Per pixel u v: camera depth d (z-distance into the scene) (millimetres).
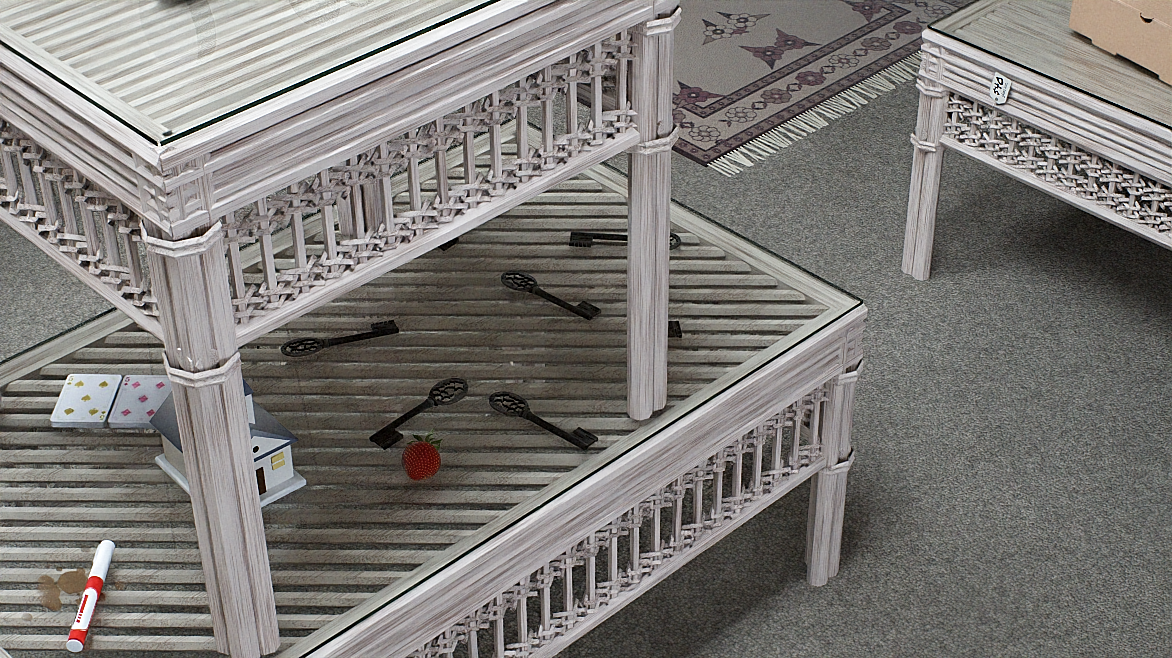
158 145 1438
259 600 1728
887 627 2375
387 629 1838
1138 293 2938
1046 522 2526
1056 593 2420
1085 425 2685
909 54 3540
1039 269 2991
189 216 1478
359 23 1604
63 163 1601
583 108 3402
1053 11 2802
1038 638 2357
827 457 2309
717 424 2093
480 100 3428
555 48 1690
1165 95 2606
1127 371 2782
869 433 2675
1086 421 2692
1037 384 2760
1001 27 2764
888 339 2849
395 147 1618
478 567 1903
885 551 2484
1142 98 2597
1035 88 2647
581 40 1706
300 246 1590
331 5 1640
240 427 1613
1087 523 2523
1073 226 3087
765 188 3186
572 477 1981
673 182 3203
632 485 2030
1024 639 2356
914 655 2336
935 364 2800
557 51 1690
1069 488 2579
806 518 2536
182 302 1517
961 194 3166
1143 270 2987
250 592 1719
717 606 2406
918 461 2626
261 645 1760
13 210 1713
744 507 2236
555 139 1770
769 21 3643
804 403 2232
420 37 1574
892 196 3163
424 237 1686
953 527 2519
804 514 2542
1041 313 2898
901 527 2520
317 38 1583
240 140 1487
